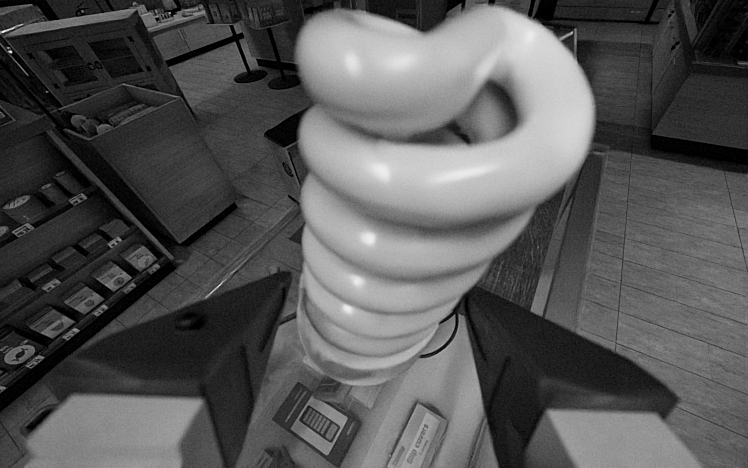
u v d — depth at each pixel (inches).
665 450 2.07
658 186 74.75
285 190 85.19
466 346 29.44
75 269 51.33
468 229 2.23
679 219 67.05
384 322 3.30
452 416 25.53
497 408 3.09
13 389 50.57
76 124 57.39
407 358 4.37
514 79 2.38
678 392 44.60
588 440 2.08
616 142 88.78
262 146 102.91
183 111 61.29
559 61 2.17
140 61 98.06
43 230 49.33
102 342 2.36
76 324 54.79
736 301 53.33
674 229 65.26
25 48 87.27
